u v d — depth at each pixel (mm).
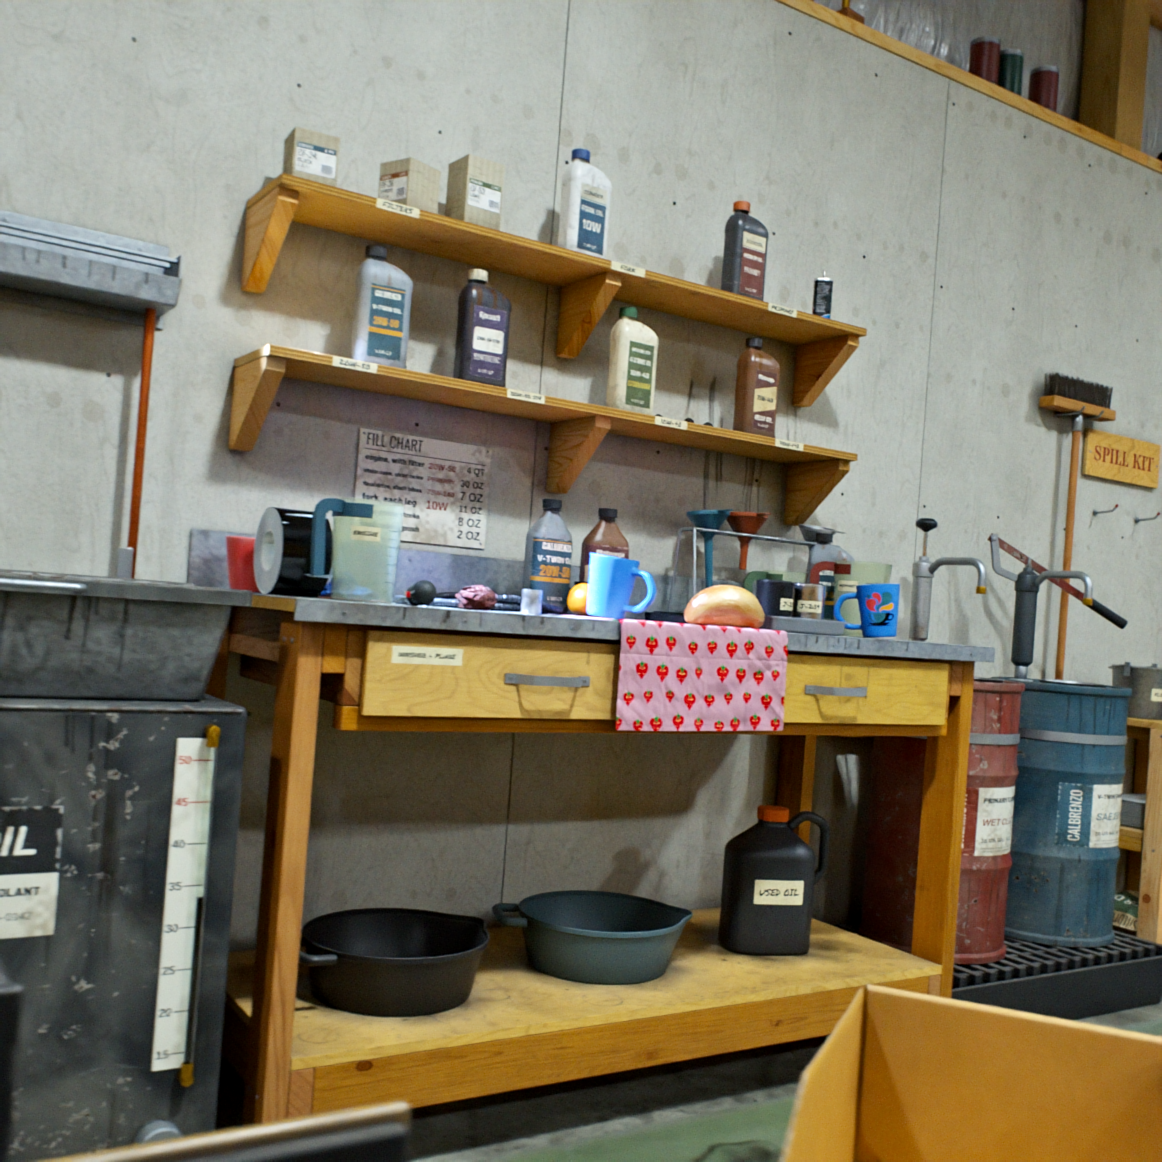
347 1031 1955
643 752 2868
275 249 2241
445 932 2309
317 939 2209
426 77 2509
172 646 1729
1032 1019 797
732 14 2943
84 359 2166
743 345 2994
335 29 2399
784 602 2417
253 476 2339
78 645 1661
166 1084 1709
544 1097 2296
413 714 1898
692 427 2655
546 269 2566
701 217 2911
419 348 2520
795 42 3055
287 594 2071
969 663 2631
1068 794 3133
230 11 2287
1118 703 3169
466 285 2424
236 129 2300
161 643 1719
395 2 2466
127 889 1672
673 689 2144
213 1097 1747
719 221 2941
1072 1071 787
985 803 2898
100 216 2173
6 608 1603
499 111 2604
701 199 2909
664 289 2653
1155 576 3977
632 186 2799
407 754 2534
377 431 2470
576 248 2530
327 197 2203
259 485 2346
